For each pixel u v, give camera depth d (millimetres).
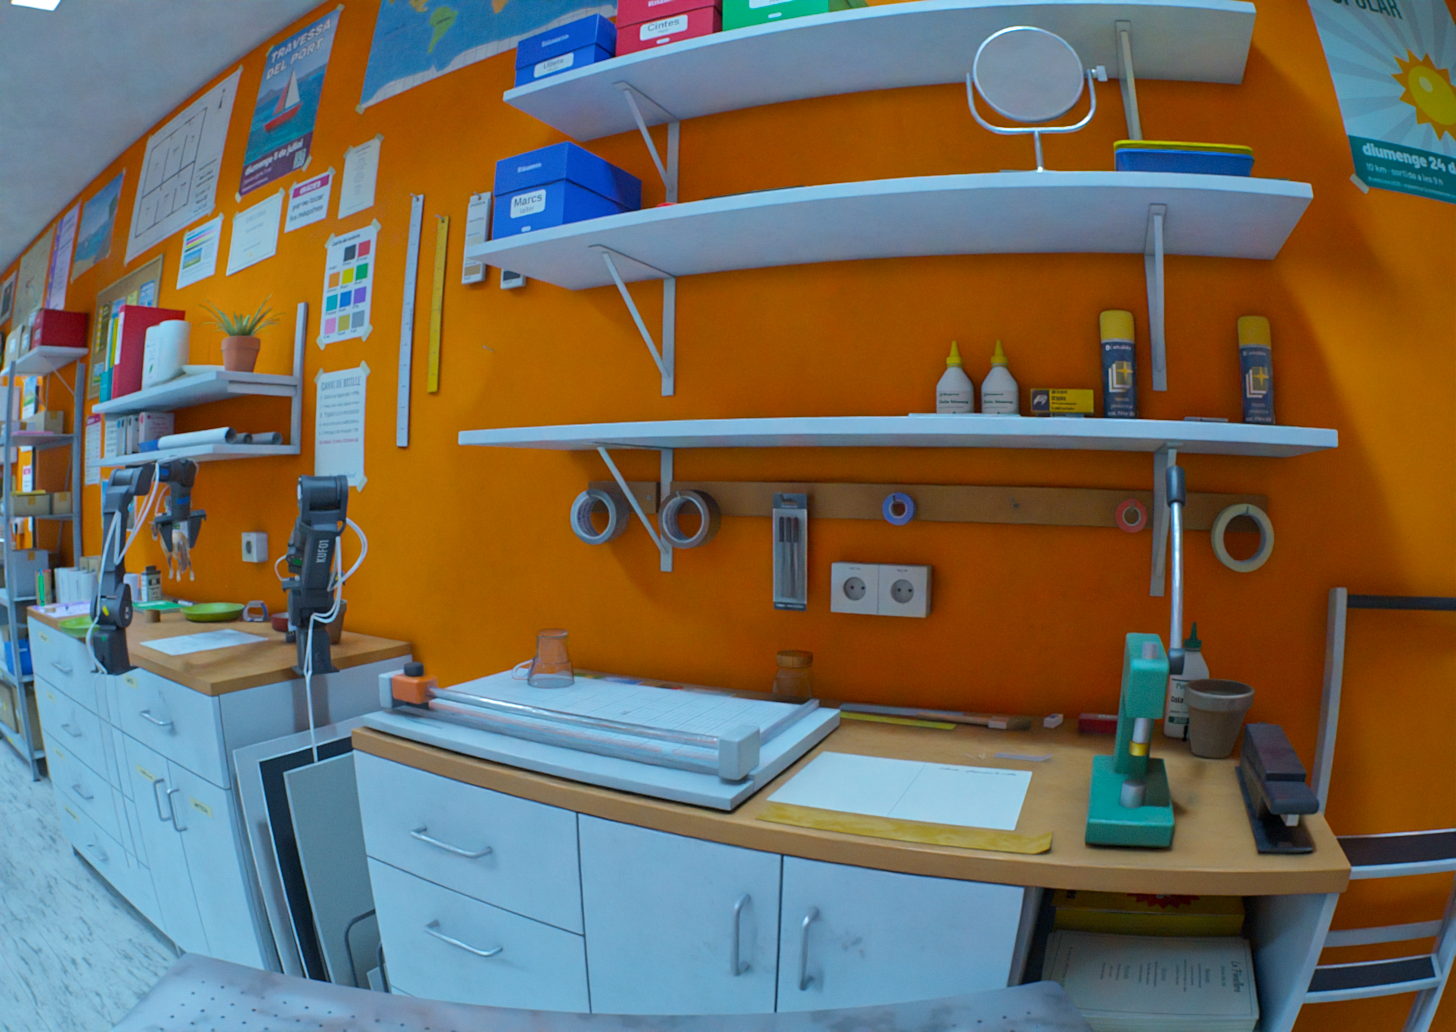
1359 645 1080
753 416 1529
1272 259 1106
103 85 2137
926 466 1401
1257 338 1082
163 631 1848
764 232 1280
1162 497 1228
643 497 1614
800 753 1137
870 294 1422
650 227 1254
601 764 1043
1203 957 872
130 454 2265
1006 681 1359
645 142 1593
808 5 1166
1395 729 1044
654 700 1344
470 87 1794
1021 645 1346
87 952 1560
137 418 2272
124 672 1369
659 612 1634
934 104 1341
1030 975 983
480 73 1780
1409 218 968
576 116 1519
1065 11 1002
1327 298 1070
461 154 1808
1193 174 887
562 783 1027
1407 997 977
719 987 939
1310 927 670
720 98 1452
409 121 1887
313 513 1403
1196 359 1189
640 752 1073
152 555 2564
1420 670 1021
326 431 2040
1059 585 1314
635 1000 994
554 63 1380
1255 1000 739
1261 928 884
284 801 1397
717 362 1553
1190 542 1214
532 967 1067
